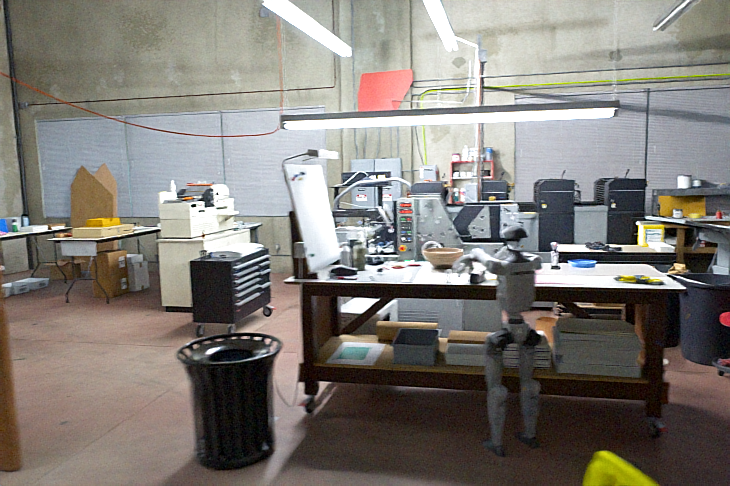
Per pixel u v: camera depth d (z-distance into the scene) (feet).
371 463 10.425
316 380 12.525
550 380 11.418
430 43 27.652
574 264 12.944
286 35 29.143
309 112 29.481
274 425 12.103
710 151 25.688
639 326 12.441
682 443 10.903
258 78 29.752
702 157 25.792
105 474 10.256
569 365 11.514
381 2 27.591
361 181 22.369
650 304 10.850
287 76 29.402
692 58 25.300
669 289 10.509
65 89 32.295
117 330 19.993
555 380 11.397
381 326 13.990
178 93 30.833
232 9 29.588
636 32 25.652
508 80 27.090
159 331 19.735
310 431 11.781
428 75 27.863
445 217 16.397
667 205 26.021
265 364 10.314
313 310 12.389
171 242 22.080
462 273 12.531
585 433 11.407
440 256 12.865
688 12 25.109
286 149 30.015
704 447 10.728
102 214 32.342
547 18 26.379
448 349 12.475
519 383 11.561
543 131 27.120
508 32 26.821
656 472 9.891
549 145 27.143
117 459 10.794
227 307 18.469
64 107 32.455
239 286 18.806
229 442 10.220
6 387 10.207
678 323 16.589
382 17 27.670
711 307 14.738
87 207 32.549
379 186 23.624
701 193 25.073
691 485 9.464
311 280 12.154
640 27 25.592
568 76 26.496
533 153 27.344
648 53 25.654
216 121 30.652
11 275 32.233
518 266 10.203
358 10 27.876
